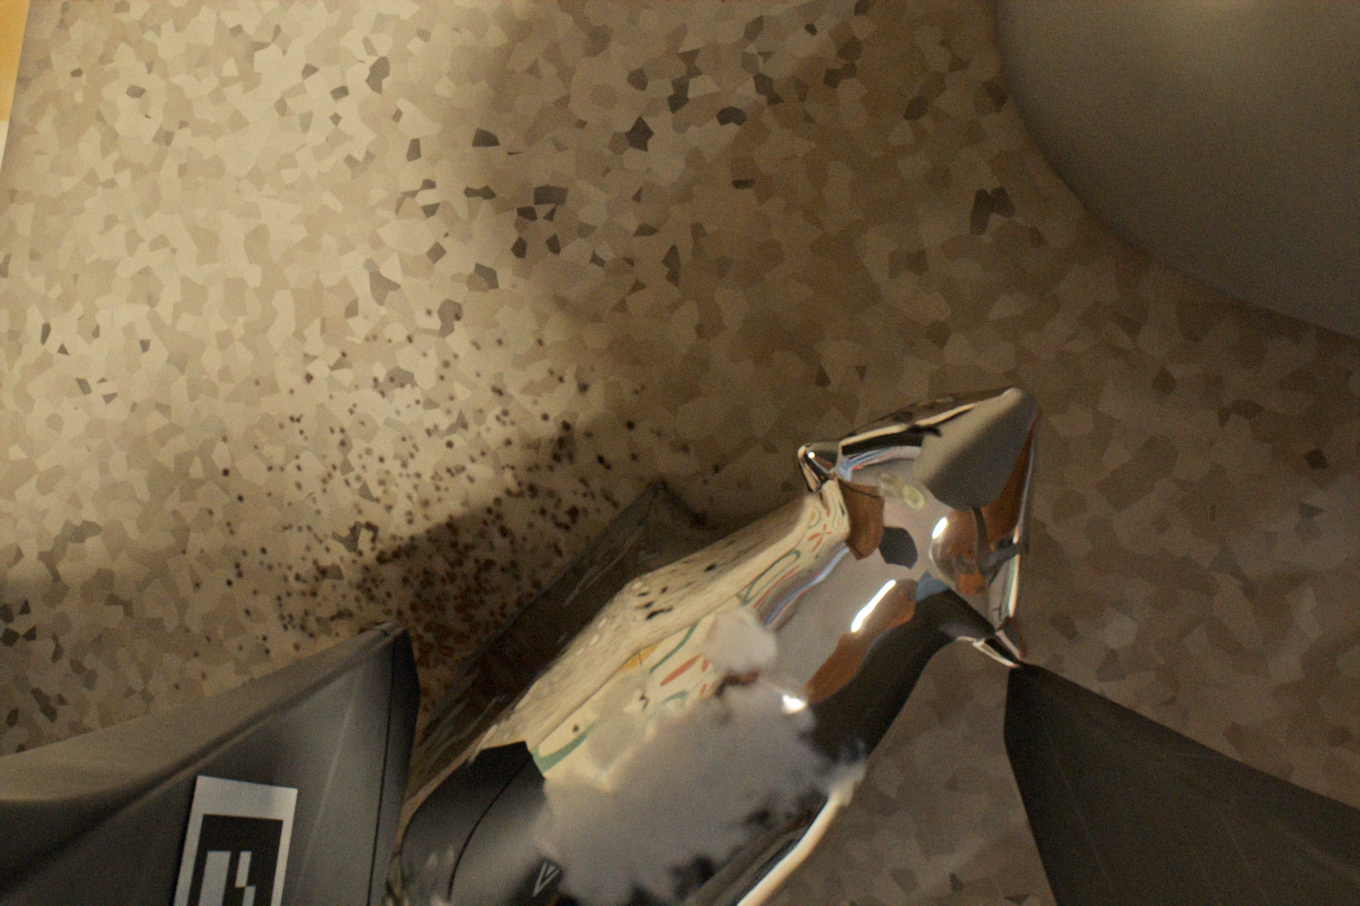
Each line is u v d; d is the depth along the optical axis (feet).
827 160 0.523
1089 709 0.315
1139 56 0.351
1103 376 0.482
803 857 0.336
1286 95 0.287
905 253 0.510
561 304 0.557
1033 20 0.431
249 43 0.621
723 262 0.534
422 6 0.591
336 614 0.582
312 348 0.596
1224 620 0.463
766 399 0.524
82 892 0.207
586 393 0.550
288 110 0.611
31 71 0.665
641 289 0.545
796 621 0.350
